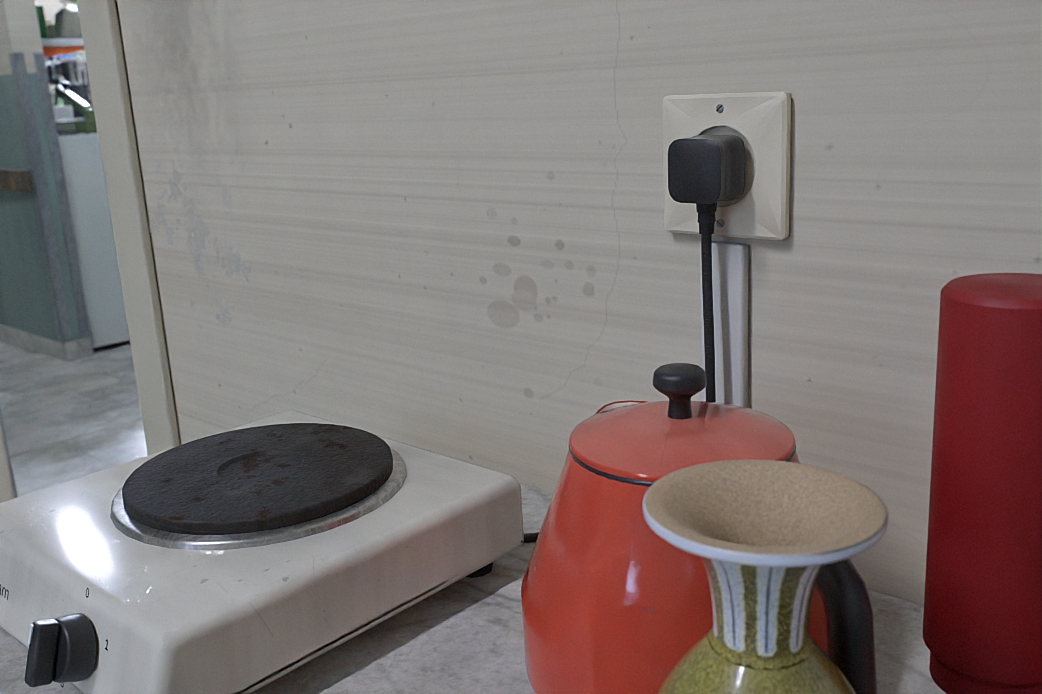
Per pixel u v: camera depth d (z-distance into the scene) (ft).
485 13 2.279
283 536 1.777
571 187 2.222
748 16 1.852
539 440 2.466
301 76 2.779
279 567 1.683
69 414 12.067
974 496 1.259
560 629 1.491
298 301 3.030
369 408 2.908
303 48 2.746
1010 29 1.564
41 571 1.748
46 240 14.080
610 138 2.122
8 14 13.346
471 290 2.511
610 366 2.260
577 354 2.319
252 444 2.151
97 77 3.474
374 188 2.675
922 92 1.674
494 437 2.574
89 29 3.437
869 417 1.866
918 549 1.859
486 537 1.967
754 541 1.165
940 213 1.697
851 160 1.781
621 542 1.441
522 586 1.644
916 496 1.838
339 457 2.048
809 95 1.806
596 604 1.451
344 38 2.623
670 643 1.400
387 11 2.492
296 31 2.750
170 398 3.681
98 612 1.605
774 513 1.166
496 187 2.375
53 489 2.076
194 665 1.516
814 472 1.175
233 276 3.245
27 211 14.280
